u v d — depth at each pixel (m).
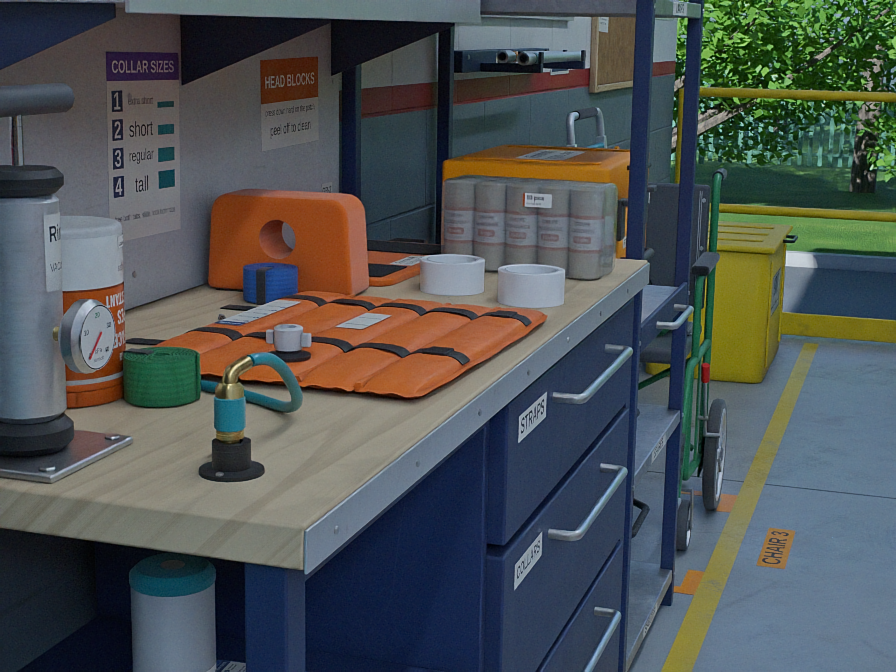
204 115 2.230
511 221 2.406
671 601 3.363
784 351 6.090
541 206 2.378
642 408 3.275
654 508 4.054
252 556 1.210
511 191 2.398
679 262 3.204
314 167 2.646
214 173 2.276
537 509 2.033
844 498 4.172
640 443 2.996
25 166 1.329
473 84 3.593
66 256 1.502
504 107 3.870
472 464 1.807
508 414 1.806
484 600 1.850
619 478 2.309
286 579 1.217
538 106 4.204
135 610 1.386
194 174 2.215
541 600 2.056
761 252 5.396
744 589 3.475
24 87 1.304
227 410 1.301
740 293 5.459
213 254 2.225
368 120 2.942
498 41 3.768
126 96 2.009
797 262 13.424
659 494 4.178
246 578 1.228
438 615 1.862
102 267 1.527
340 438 1.444
